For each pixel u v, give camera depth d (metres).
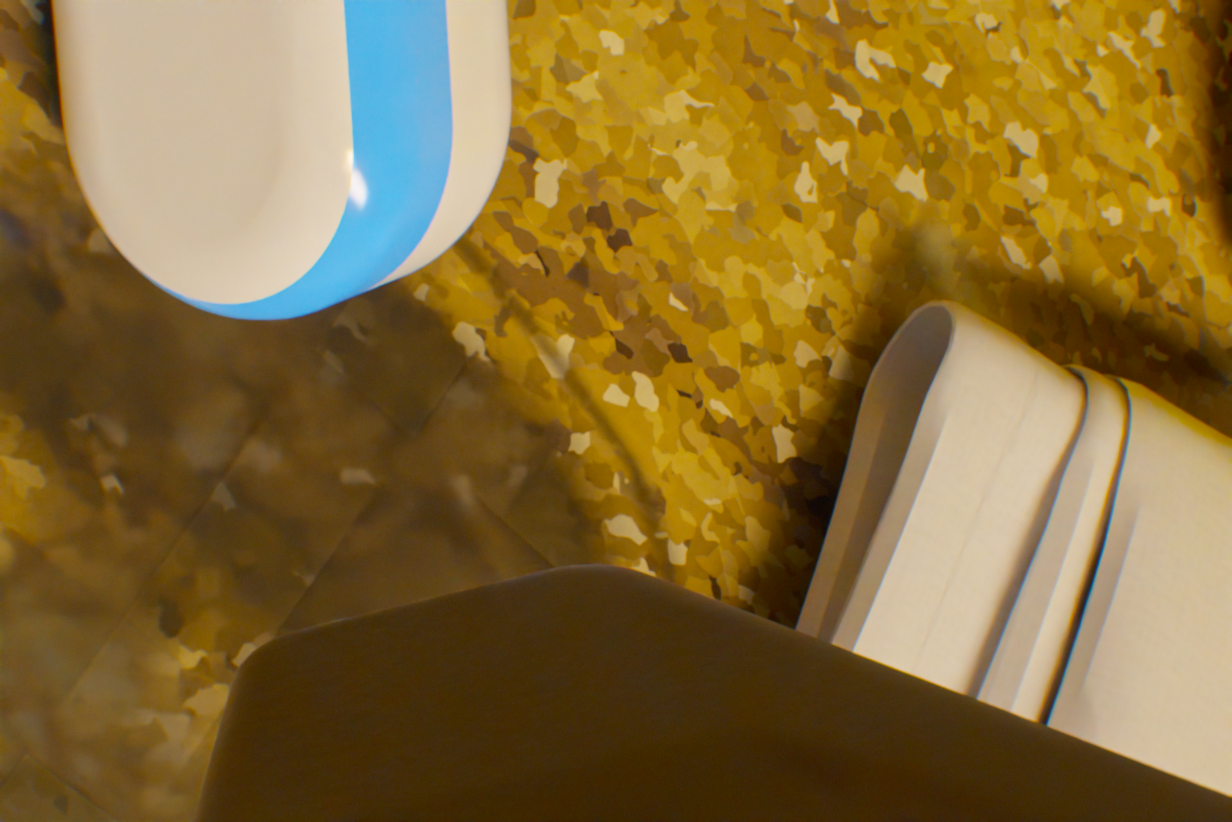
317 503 0.344
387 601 0.351
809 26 0.371
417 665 0.094
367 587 0.350
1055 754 0.081
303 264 0.296
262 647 0.098
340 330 0.342
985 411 0.369
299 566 0.344
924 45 0.382
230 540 0.339
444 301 0.349
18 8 0.315
